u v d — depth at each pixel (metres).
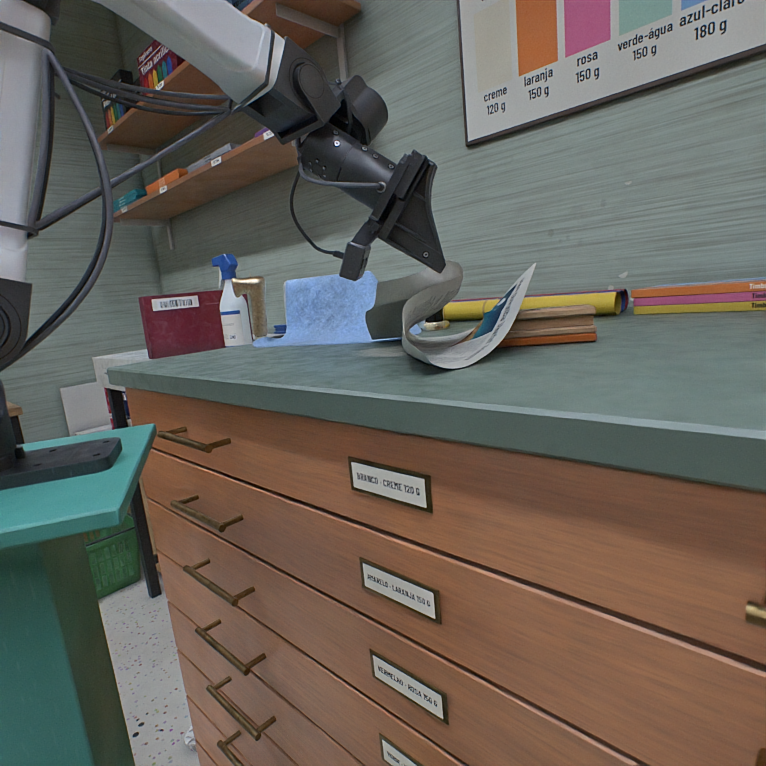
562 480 0.317
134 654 1.555
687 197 0.951
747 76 0.855
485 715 0.407
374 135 0.603
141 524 1.807
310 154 0.562
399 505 0.427
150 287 2.598
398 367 0.528
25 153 0.363
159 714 1.311
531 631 0.357
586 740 0.344
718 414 0.262
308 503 0.536
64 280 2.317
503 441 0.328
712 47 0.870
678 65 0.909
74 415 2.289
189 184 1.787
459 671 0.417
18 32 0.343
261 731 0.674
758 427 0.236
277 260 1.886
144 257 2.566
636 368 0.402
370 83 1.418
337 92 0.564
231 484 0.637
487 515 0.364
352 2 1.346
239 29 0.468
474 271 1.310
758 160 0.868
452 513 0.387
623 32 0.957
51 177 2.252
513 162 1.176
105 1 0.421
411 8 1.278
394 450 0.418
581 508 0.312
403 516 0.427
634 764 0.323
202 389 0.613
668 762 0.305
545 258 1.170
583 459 0.292
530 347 0.580
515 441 0.321
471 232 1.292
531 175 1.152
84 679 0.394
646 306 0.843
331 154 0.557
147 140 2.223
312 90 0.513
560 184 1.111
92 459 0.367
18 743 0.365
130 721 1.298
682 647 0.285
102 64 2.365
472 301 1.043
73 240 2.332
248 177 1.777
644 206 1.005
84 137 2.334
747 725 0.269
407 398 0.382
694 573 0.273
